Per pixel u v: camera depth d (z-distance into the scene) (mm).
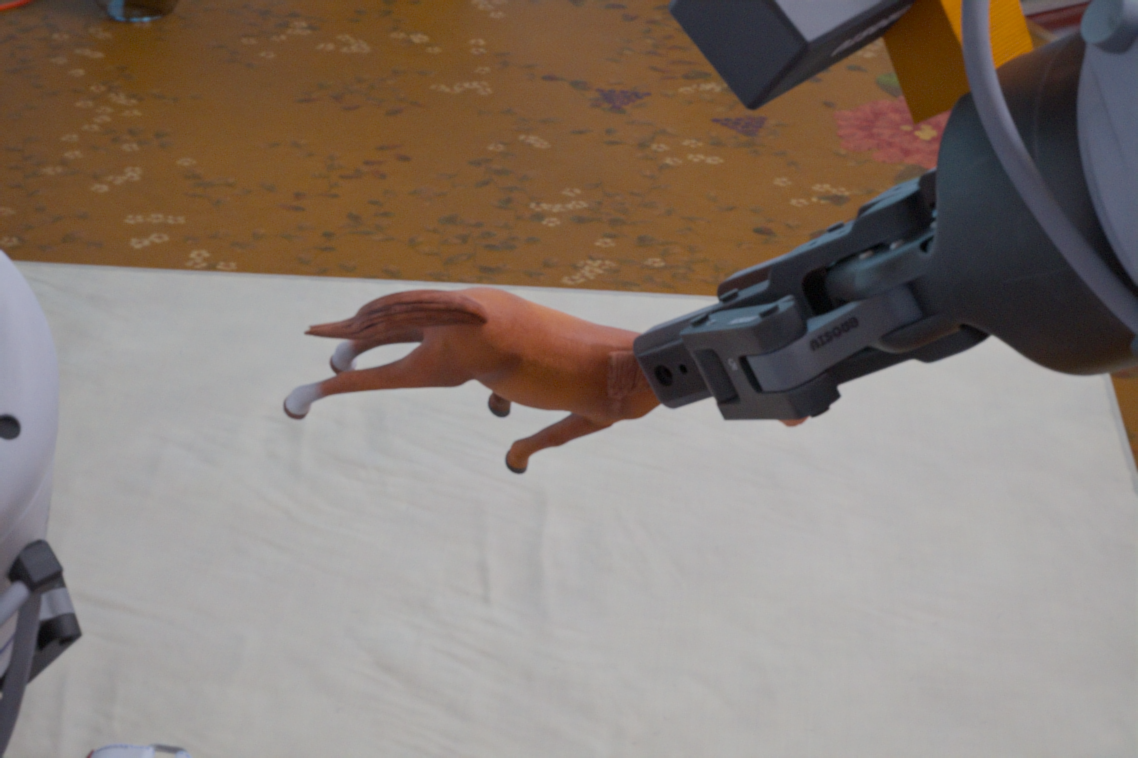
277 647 1163
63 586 807
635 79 1840
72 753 1086
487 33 1919
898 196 560
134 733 1100
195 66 1838
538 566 1233
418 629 1180
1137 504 1303
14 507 549
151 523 1259
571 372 638
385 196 1635
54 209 1602
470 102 1789
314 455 1325
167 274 1519
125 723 1106
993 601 1216
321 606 1195
